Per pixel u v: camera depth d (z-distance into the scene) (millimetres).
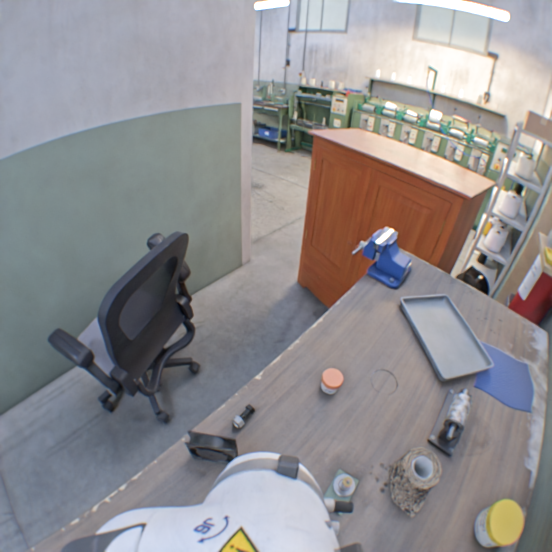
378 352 733
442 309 868
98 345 1171
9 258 1001
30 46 665
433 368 694
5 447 1029
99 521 366
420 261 1088
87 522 357
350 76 4254
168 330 1294
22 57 664
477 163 3130
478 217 3291
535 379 647
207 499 123
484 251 2114
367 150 1365
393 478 460
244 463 151
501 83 2730
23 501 849
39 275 1163
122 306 834
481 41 2627
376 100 4171
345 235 1691
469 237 3267
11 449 1035
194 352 1751
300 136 5461
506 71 2593
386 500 446
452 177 1192
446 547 357
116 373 1014
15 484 898
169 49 1146
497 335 789
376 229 1484
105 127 1124
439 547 360
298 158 5107
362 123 4050
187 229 1831
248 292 2219
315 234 1941
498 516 342
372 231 1512
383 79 3694
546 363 690
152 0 932
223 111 1594
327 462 510
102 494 1021
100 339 1196
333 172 1597
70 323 1414
